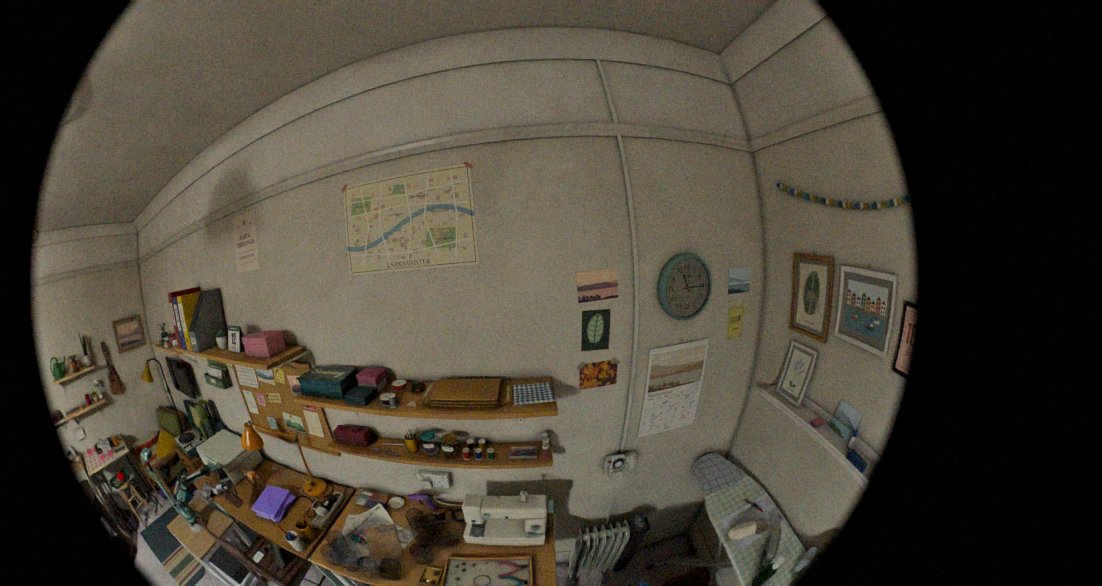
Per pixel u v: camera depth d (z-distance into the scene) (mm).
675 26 575
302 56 713
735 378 901
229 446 1184
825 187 367
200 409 1267
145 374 1170
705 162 824
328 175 1037
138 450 881
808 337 519
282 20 478
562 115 896
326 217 1069
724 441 937
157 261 1392
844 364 287
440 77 934
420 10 636
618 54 799
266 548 792
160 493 860
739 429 893
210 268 1235
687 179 851
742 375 893
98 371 735
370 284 1075
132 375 1230
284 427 1267
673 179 862
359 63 870
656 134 837
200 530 575
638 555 1004
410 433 1074
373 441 1126
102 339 885
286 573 666
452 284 1029
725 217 839
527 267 985
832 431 245
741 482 638
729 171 806
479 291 1019
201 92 596
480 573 708
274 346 1040
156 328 1525
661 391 960
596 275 953
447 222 1003
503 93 913
